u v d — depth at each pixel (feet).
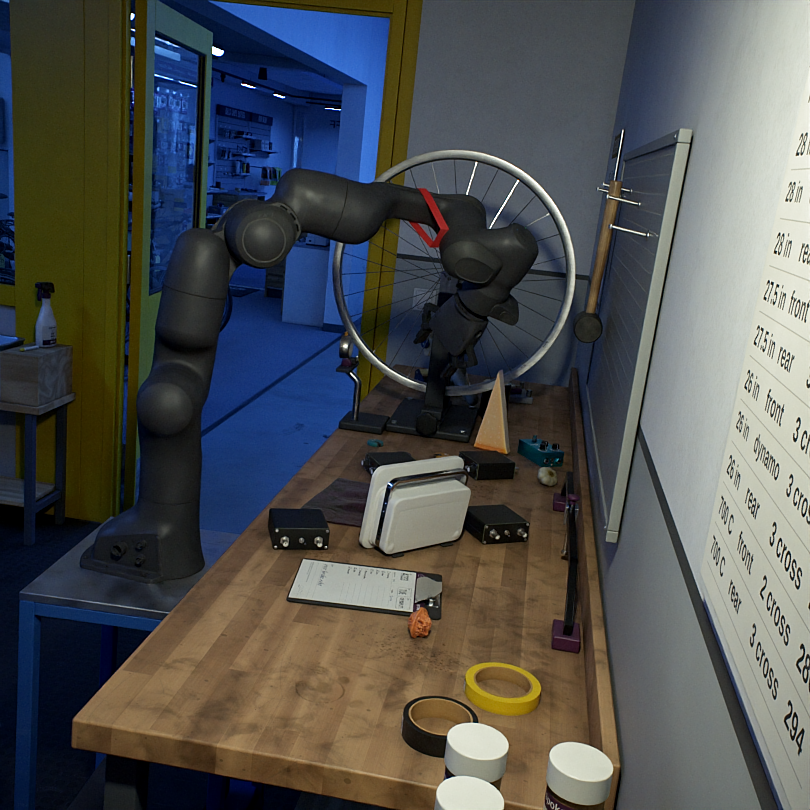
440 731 3.831
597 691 3.828
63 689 9.113
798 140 2.043
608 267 7.148
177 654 4.196
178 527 5.703
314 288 29.898
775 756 1.590
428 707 3.902
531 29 10.652
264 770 3.591
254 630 4.471
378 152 11.309
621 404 4.664
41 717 8.660
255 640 4.381
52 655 9.675
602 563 4.989
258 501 14.462
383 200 5.572
